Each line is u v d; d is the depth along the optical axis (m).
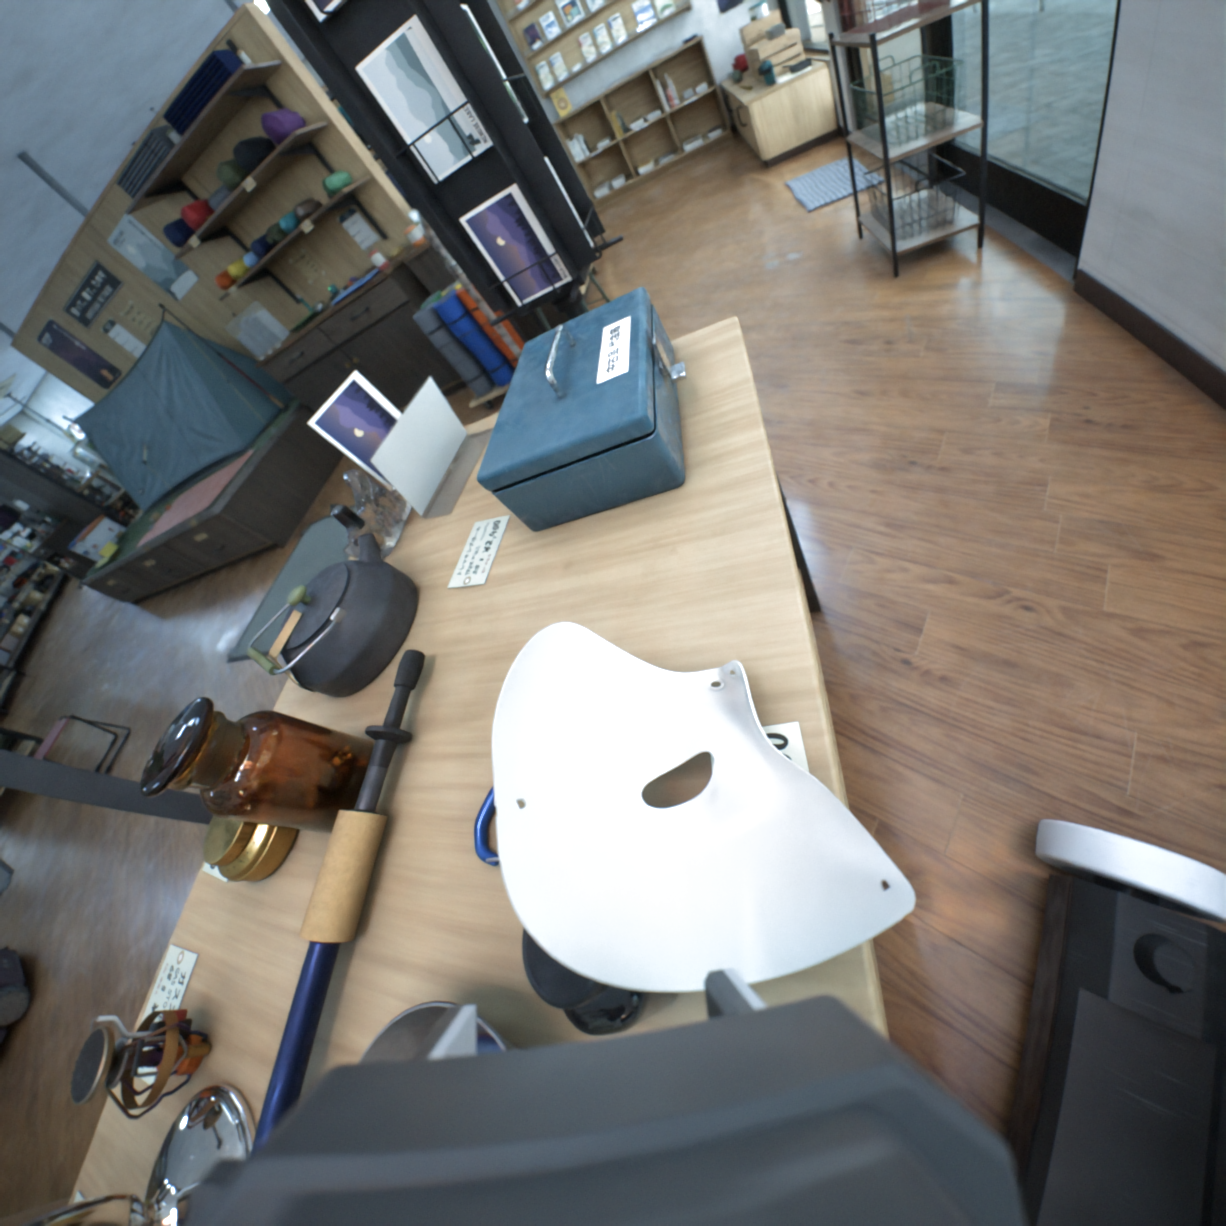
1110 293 1.040
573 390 0.381
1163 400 0.883
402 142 0.537
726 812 0.192
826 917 0.148
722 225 2.648
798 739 0.219
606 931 0.147
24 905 1.596
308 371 2.681
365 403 0.566
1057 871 0.561
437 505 0.538
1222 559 0.676
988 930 0.557
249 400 2.870
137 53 2.122
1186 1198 0.263
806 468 1.227
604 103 3.811
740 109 3.165
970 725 0.720
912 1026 0.529
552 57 3.642
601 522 0.387
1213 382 0.818
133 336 3.013
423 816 0.283
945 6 1.039
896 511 1.029
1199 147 0.693
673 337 2.021
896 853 0.660
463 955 0.219
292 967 0.251
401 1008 0.213
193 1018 0.253
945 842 0.641
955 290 1.399
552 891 0.152
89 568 4.276
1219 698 0.580
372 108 0.503
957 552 0.908
